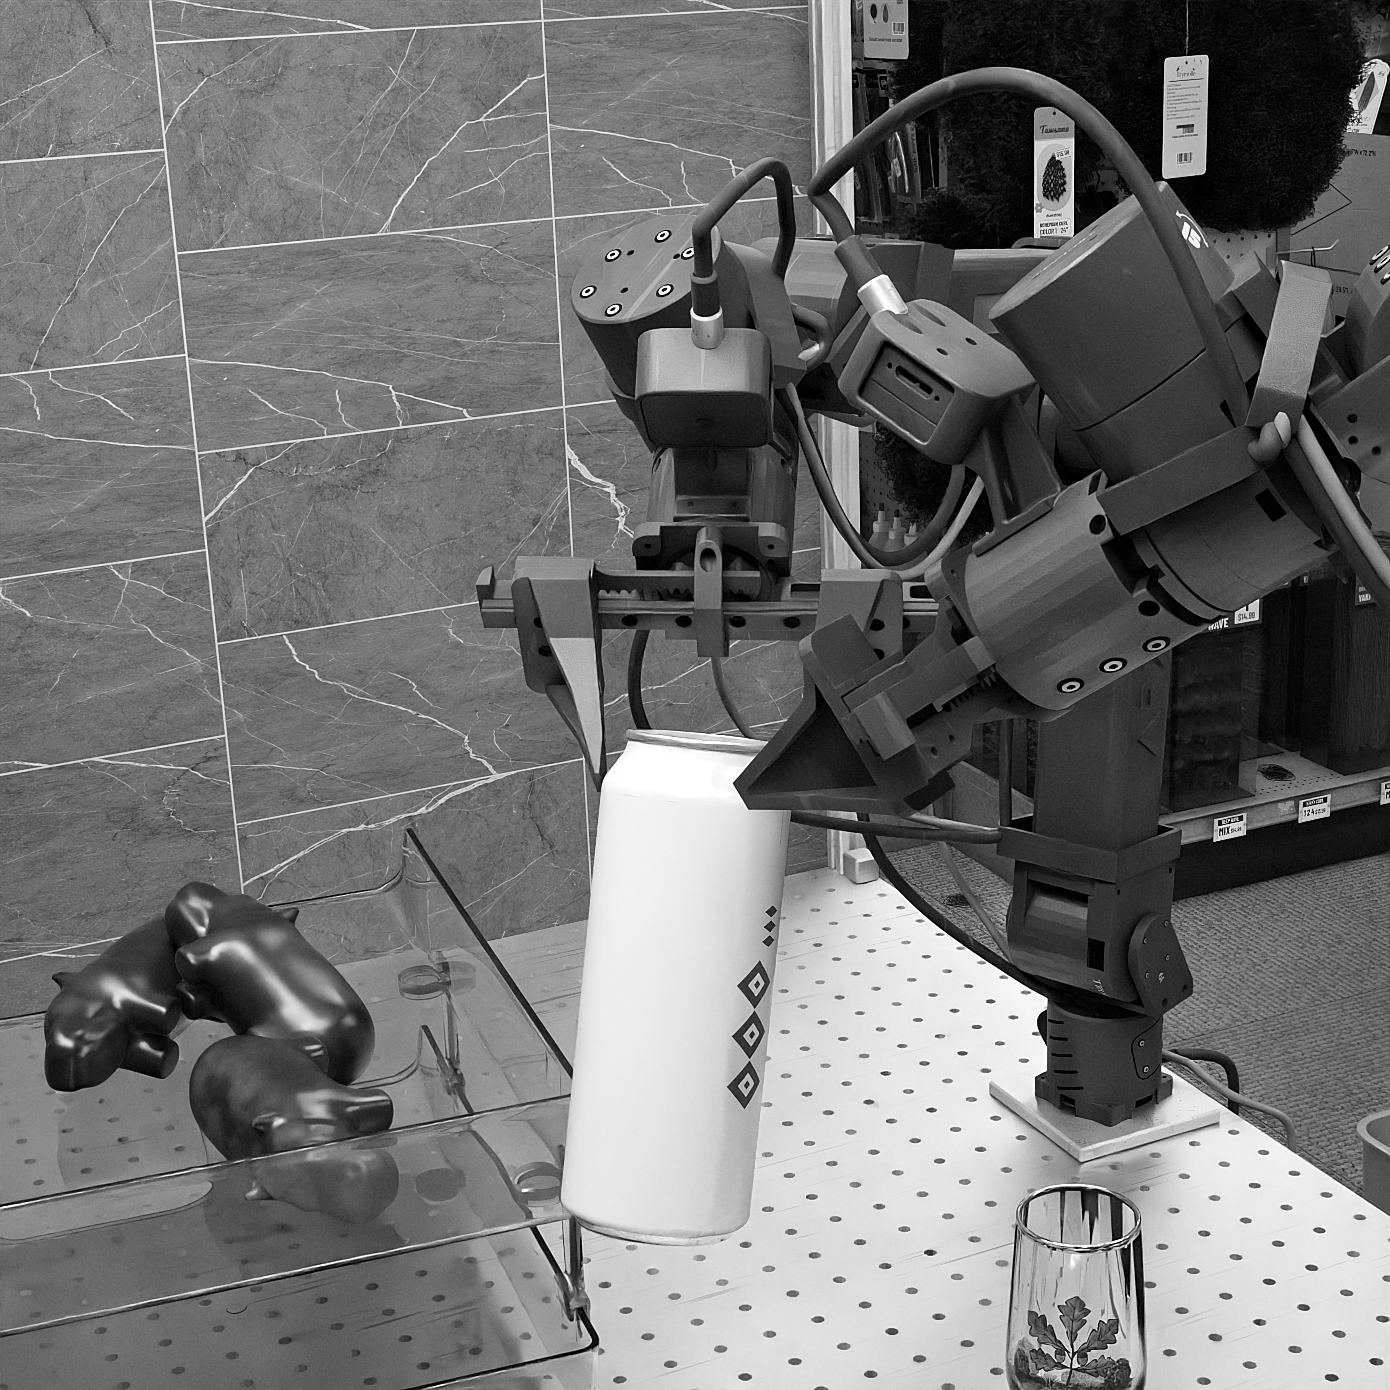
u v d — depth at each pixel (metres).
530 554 1.463
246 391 1.359
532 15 1.373
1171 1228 1.156
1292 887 3.476
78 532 1.339
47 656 1.350
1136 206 0.649
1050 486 0.711
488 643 1.467
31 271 1.290
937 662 0.693
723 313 0.878
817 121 1.461
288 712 1.422
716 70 1.431
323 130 1.339
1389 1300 1.088
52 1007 1.049
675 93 1.424
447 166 1.375
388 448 1.405
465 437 1.425
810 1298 1.110
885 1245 1.152
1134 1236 0.885
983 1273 1.125
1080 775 1.185
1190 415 0.646
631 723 1.525
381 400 1.396
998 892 3.502
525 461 1.445
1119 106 3.306
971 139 3.189
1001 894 3.494
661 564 0.876
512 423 1.435
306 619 1.412
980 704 0.712
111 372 1.323
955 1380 1.043
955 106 3.190
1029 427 0.710
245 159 1.324
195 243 1.324
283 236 1.345
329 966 1.058
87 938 1.405
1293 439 0.631
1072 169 3.213
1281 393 0.625
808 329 0.912
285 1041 1.004
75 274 1.301
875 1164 1.228
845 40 1.441
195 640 1.386
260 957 1.051
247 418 1.364
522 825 1.511
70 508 1.334
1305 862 3.520
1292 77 3.418
